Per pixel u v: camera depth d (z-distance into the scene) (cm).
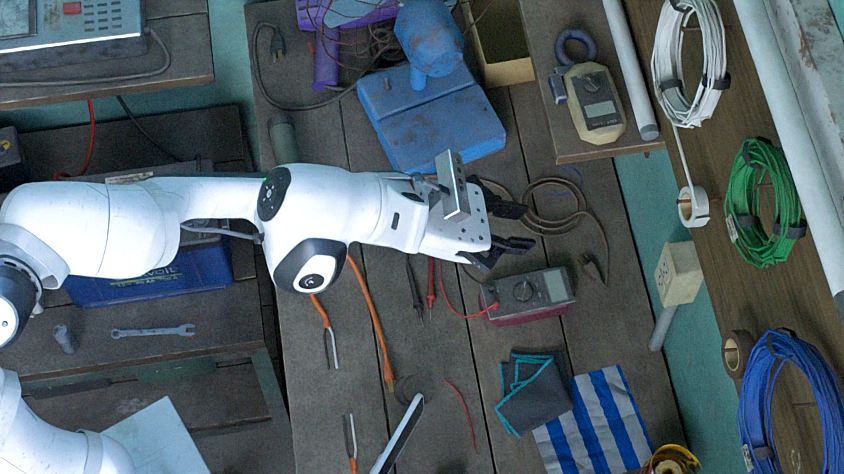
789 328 138.2
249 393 278.3
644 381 200.2
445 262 209.9
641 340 203.5
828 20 118.6
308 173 153.8
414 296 205.8
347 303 206.4
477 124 215.4
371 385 199.9
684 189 156.7
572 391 199.3
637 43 185.5
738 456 170.8
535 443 195.5
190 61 212.8
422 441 195.7
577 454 194.5
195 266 234.3
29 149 258.4
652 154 193.3
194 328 240.2
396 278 208.5
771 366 136.9
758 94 137.4
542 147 220.1
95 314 241.5
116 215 147.4
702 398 184.8
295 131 221.6
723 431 176.3
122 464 162.0
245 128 275.2
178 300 242.9
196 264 233.9
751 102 140.0
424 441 195.7
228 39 247.0
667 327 194.0
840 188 114.2
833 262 109.2
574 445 195.1
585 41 184.9
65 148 258.5
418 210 154.1
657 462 194.1
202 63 212.6
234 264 246.3
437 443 195.5
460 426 196.8
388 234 157.2
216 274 238.8
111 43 208.8
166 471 199.0
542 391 197.3
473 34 225.9
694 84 160.3
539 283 204.3
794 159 114.2
